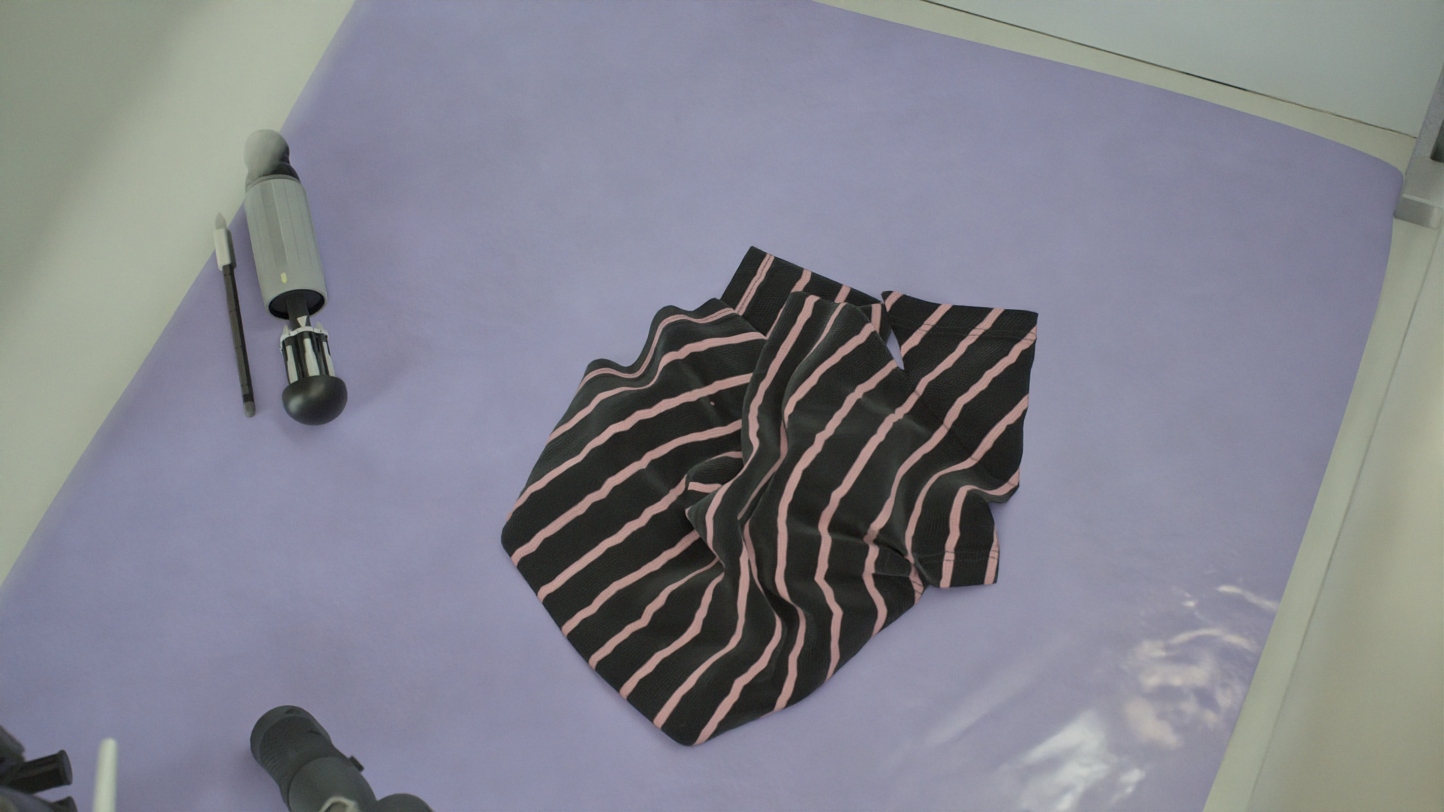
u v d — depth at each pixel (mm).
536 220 1204
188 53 126
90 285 124
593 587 1087
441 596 1101
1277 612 1039
